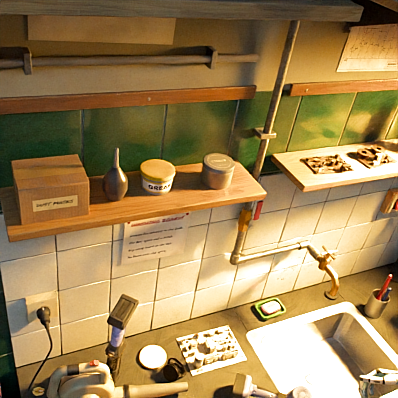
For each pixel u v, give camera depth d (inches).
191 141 48.10
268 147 53.38
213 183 46.25
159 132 45.76
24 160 39.64
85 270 52.38
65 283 52.25
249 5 28.99
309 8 30.99
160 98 43.01
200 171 48.93
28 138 40.30
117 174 40.98
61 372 48.35
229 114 48.12
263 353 64.17
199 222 55.69
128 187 44.79
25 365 57.90
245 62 45.16
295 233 65.51
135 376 58.65
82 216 40.43
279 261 67.99
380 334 70.14
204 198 45.21
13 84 37.06
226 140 50.06
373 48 51.10
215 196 45.75
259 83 47.39
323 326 72.88
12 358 56.13
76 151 43.07
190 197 45.00
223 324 67.24
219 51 43.22
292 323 69.18
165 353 61.49
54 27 35.76
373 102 56.47
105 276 54.33
